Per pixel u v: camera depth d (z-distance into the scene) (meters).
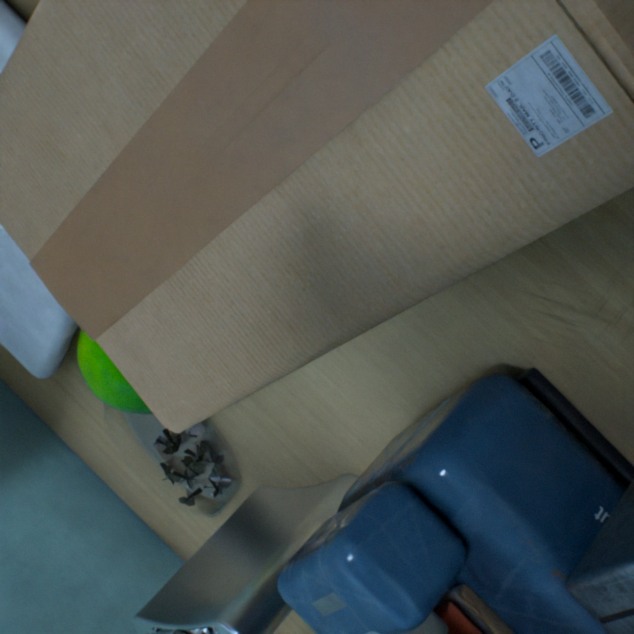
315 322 0.246
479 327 0.374
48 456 0.670
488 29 0.173
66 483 0.666
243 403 0.506
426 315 0.387
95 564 0.650
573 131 0.174
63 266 0.304
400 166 0.202
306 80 0.201
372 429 0.452
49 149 0.276
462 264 0.207
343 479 0.481
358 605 0.328
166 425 0.322
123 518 0.670
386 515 0.328
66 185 0.280
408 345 0.404
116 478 0.655
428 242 0.209
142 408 0.463
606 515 0.347
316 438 0.484
